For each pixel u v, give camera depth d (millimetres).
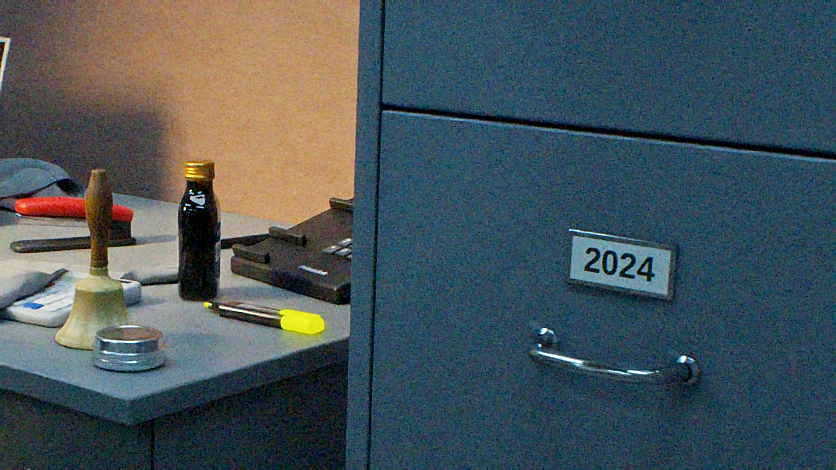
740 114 1110
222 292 1821
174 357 1567
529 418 1267
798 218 1098
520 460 1280
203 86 2272
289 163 2198
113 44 2371
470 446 1309
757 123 1104
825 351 1103
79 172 2467
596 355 1218
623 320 1198
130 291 1756
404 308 1326
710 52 1116
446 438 1323
